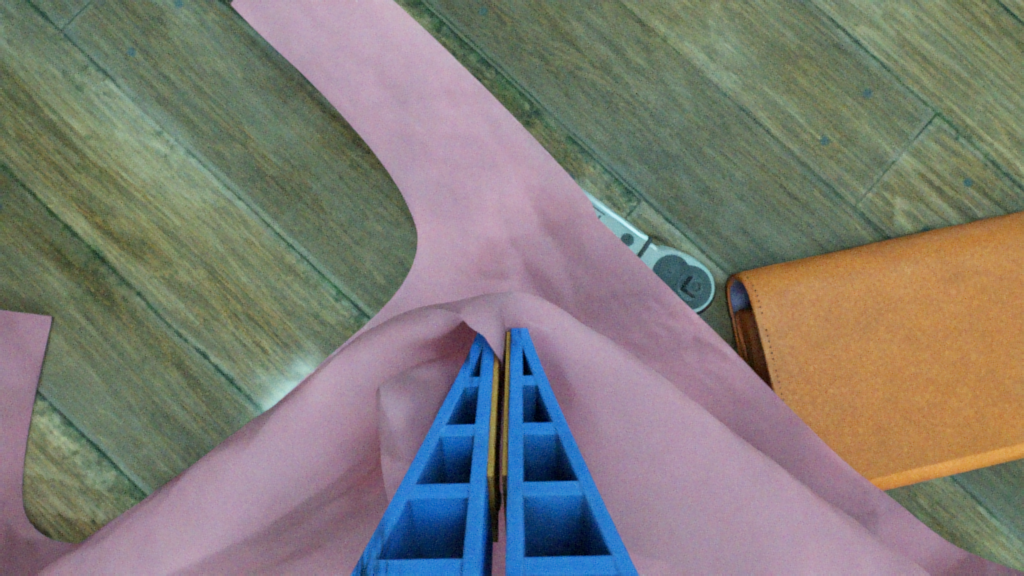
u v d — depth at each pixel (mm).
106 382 264
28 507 260
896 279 245
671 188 273
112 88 273
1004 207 274
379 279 268
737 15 278
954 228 254
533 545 110
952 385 242
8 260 267
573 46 276
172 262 268
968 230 251
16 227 268
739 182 273
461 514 106
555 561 92
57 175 270
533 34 277
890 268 245
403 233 270
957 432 241
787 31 278
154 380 264
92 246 268
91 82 273
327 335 267
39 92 272
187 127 272
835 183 274
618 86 275
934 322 244
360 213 270
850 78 277
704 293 257
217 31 275
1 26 274
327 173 271
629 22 278
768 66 277
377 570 92
